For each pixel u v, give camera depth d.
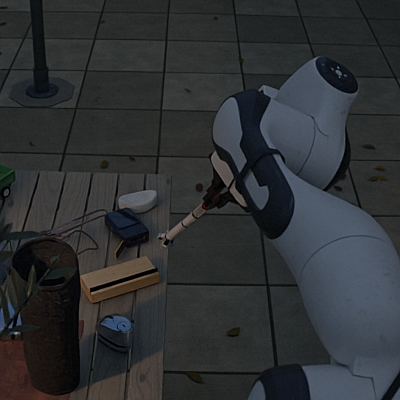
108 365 1.422
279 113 0.992
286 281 2.705
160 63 4.219
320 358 2.383
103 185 1.939
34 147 3.461
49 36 4.525
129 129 3.609
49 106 3.783
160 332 1.500
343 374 0.715
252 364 2.363
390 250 0.780
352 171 3.317
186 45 4.430
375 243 0.776
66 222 1.685
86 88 3.960
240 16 4.815
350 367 0.722
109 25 4.672
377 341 0.705
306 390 0.693
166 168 3.329
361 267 0.743
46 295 1.225
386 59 4.309
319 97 1.024
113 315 1.459
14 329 0.859
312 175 1.000
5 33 4.560
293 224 0.831
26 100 3.831
